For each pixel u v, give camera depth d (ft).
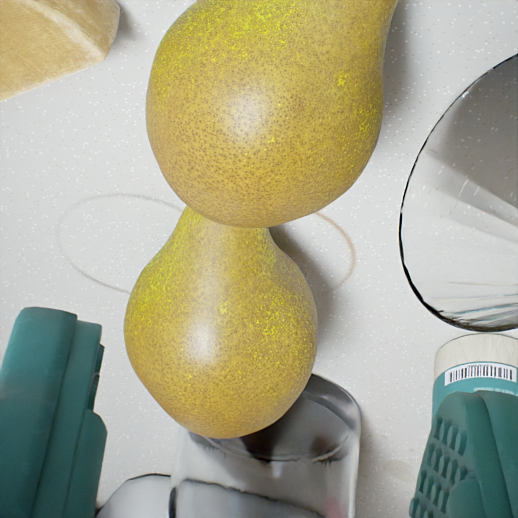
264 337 1.832
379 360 2.194
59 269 2.084
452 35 1.652
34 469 0.492
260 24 1.459
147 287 1.860
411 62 1.692
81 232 2.010
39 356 0.555
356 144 1.518
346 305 2.089
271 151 1.463
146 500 2.492
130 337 1.881
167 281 1.838
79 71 1.616
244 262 1.824
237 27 1.461
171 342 1.823
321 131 1.472
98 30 1.598
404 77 1.712
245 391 1.841
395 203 1.897
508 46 1.657
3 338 2.242
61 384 0.545
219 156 1.474
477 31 1.643
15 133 1.857
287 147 1.464
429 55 1.680
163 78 1.500
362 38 1.480
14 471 0.488
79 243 2.030
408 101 1.744
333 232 1.958
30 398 0.528
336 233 1.959
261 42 1.454
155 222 1.977
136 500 2.502
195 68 1.468
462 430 0.590
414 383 2.236
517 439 0.581
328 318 2.119
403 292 2.051
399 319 2.105
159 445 2.463
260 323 1.830
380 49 1.512
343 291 2.063
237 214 1.538
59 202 1.961
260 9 1.466
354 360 2.201
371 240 1.964
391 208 1.906
